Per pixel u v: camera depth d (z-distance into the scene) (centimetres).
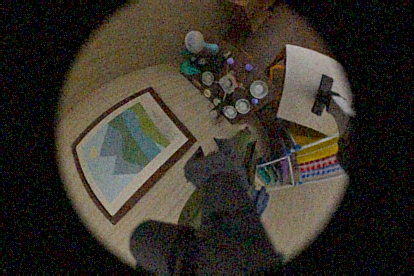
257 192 30.9
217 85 43.7
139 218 12.1
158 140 29.0
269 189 48.9
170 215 19.2
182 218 18.3
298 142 30.5
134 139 23.6
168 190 24.1
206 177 8.9
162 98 37.8
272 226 19.1
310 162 19.5
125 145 20.6
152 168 23.8
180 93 45.4
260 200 24.9
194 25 26.1
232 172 8.7
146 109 30.1
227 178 7.3
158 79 40.8
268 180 45.9
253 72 26.4
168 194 23.4
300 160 23.1
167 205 20.9
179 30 25.8
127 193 14.3
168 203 21.6
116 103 22.3
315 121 13.6
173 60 53.2
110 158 15.0
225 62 30.8
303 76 10.3
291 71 13.3
